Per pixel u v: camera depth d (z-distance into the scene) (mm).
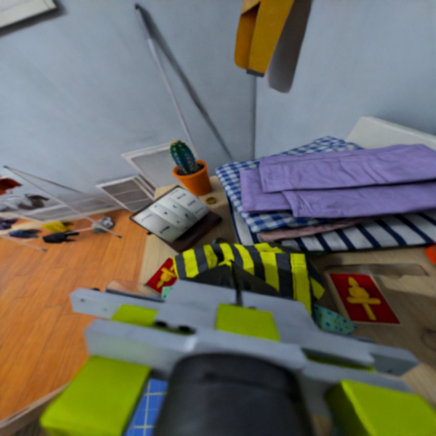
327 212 157
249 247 192
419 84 231
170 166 1238
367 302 160
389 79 264
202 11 567
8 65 633
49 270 1359
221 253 238
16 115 798
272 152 867
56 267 1366
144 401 155
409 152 177
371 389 53
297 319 81
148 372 64
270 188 193
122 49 630
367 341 87
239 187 235
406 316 159
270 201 184
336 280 183
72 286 1199
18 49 598
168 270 231
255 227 183
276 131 739
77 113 823
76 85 717
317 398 61
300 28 414
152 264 262
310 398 62
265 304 88
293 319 80
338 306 172
